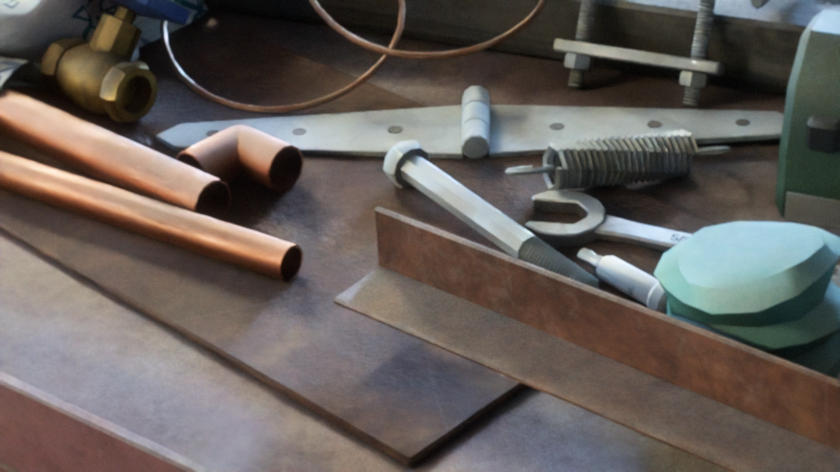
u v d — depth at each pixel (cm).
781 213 76.0
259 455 63.7
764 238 63.5
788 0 85.7
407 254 68.4
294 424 65.1
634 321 62.2
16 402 61.3
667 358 62.0
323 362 67.7
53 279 74.3
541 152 80.6
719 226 65.3
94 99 84.3
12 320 71.8
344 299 68.0
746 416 60.7
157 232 74.9
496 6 89.3
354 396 65.8
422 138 81.9
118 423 65.6
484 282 66.3
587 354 64.2
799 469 58.2
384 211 68.2
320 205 77.7
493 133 82.0
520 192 77.9
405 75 89.1
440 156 80.8
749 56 84.9
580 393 62.3
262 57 90.6
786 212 75.6
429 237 67.1
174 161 77.4
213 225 73.7
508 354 64.4
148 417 65.9
